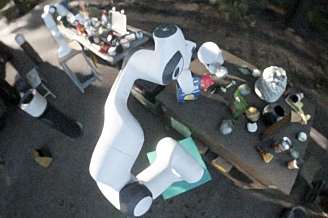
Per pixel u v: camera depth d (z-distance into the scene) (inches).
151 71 15.90
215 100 40.02
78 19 63.71
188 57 19.51
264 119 34.10
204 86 39.95
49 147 72.98
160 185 19.04
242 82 42.74
